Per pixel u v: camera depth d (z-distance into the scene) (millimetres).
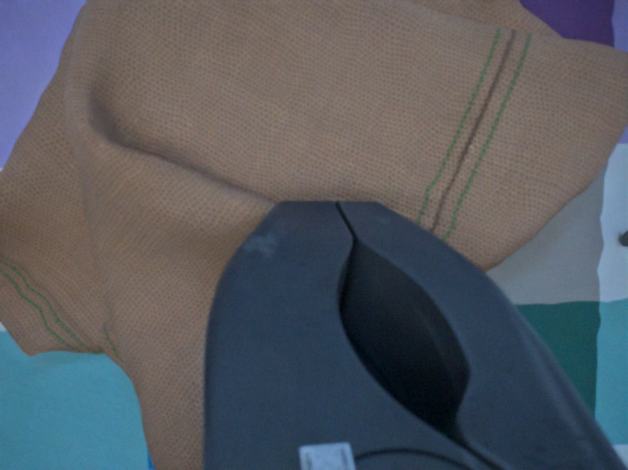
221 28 175
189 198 156
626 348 218
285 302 95
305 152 177
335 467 70
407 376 114
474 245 174
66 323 201
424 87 178
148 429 183
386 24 176
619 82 172
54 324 201
